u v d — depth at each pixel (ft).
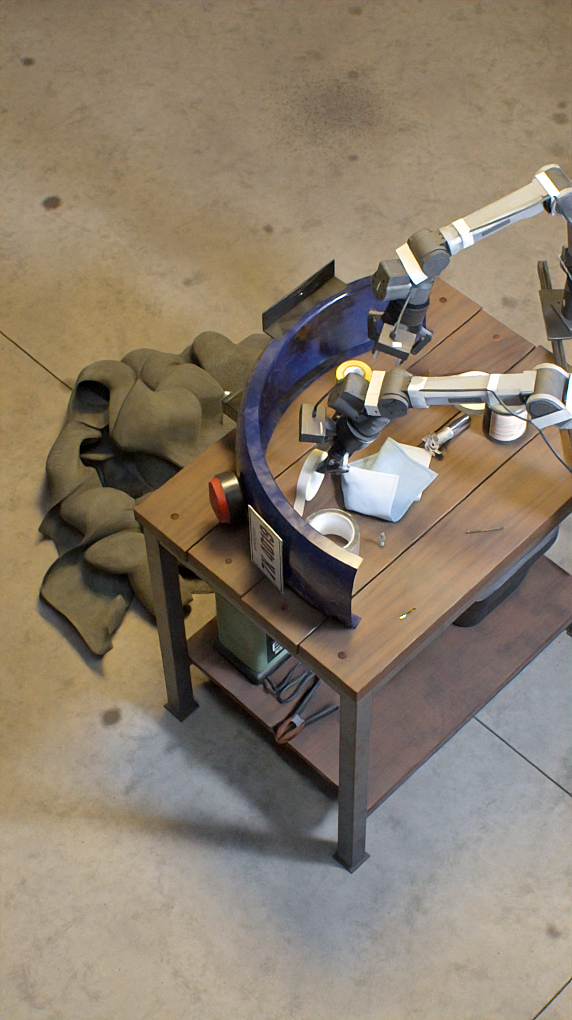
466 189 16.886
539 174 11.235
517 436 11.822
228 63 17.992
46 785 13.397
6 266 16.452
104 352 15.825
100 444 14.977
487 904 12.770
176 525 11.532
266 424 11.969
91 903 12.844
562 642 14.010
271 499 10.808
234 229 16.651
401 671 13.072
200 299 16.159
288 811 13.231
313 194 16.891
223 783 13.376
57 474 14.314
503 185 16.907
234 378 14.625
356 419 10.950
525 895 12.802
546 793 13.264
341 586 10.628
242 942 12.649
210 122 17.496
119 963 12.577
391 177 17.000
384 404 10.737
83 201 16.911
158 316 16.053
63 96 17.768
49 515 14.512
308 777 13.389
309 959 12.564
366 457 11.804
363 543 11.419
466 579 11.244
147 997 12.428
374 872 12.935
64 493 14.251
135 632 14.154
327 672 10.934
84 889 12.907
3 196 16.977
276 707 12.924
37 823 13.218
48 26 18.397
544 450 11.811
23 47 18.216
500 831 13.097
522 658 13.110
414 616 11.097
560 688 13.774
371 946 12.609
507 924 12.679
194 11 18.475
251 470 10.966
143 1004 12.399
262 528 10.834
